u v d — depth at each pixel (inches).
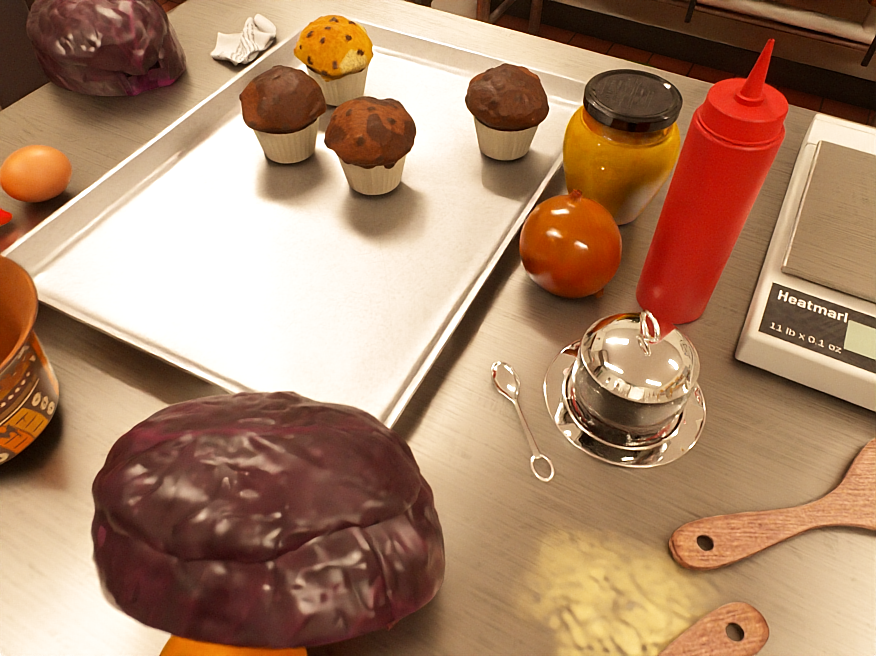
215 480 11.71
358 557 11.87
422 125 26.19
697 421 17.87
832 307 18.83
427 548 12.64
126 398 18.13
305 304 20.29
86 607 14.72
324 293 20.58
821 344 17.98
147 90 27.41
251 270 21.14
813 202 21.02
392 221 22.68
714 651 14.18
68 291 20.44
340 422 13.69
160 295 20.41
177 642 12.10
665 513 16.34
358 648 14.30
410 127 22.16
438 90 27.76
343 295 20.54
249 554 11.42
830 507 16.19
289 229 22.35
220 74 28.32
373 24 29.22
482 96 22.78
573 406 18.17
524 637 14.50
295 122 22.57
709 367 19.13
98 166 24.32
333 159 24.75
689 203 17.01
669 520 16.23
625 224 22.87
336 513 11.88
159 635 14.39
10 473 16.69
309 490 11.92
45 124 25.87
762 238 22.55
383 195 23.52
